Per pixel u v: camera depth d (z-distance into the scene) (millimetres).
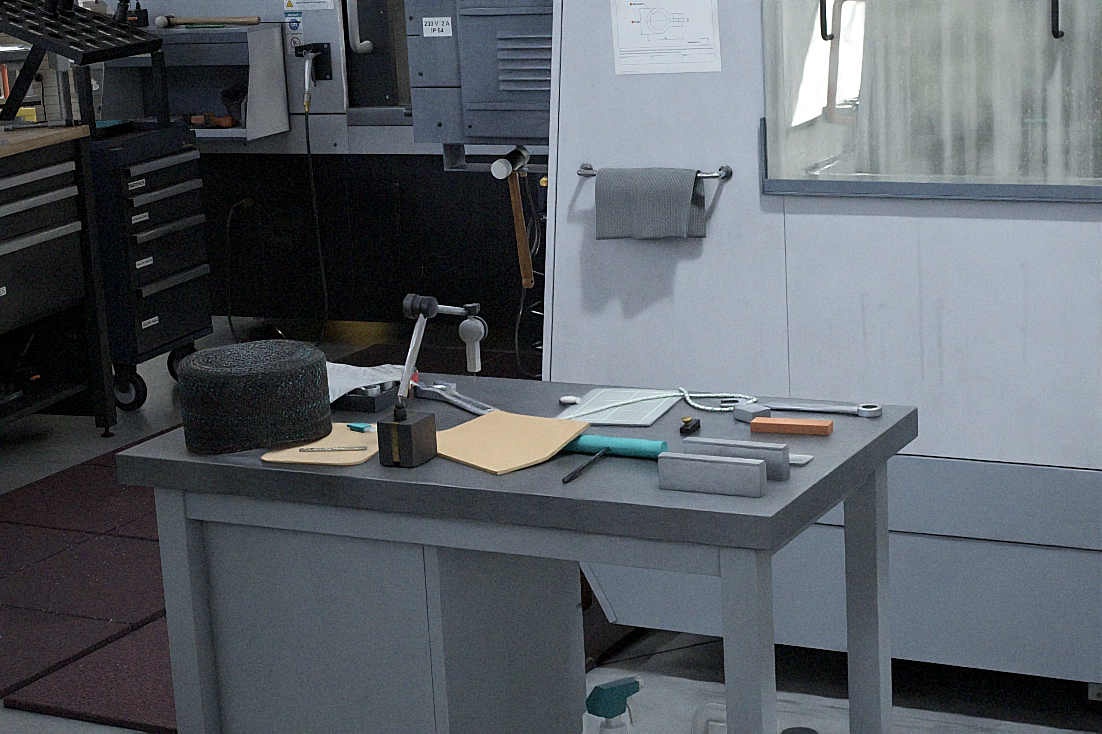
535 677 2976
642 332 4152
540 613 2978
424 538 2690
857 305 3940
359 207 7258
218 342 7641
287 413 2789
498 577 2867
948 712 4089
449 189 7110
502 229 7066
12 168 5952
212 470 2772
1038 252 3767
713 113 3985
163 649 4590
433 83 4813
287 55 7220
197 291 6925
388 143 7144
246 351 2865
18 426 6618
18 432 6546
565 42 4090
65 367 6472
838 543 4067
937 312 3874
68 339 6446
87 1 12557
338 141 7217
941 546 3975
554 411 2931
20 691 4397
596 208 4073
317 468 2718
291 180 7339
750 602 2496
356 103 7210
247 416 2775
